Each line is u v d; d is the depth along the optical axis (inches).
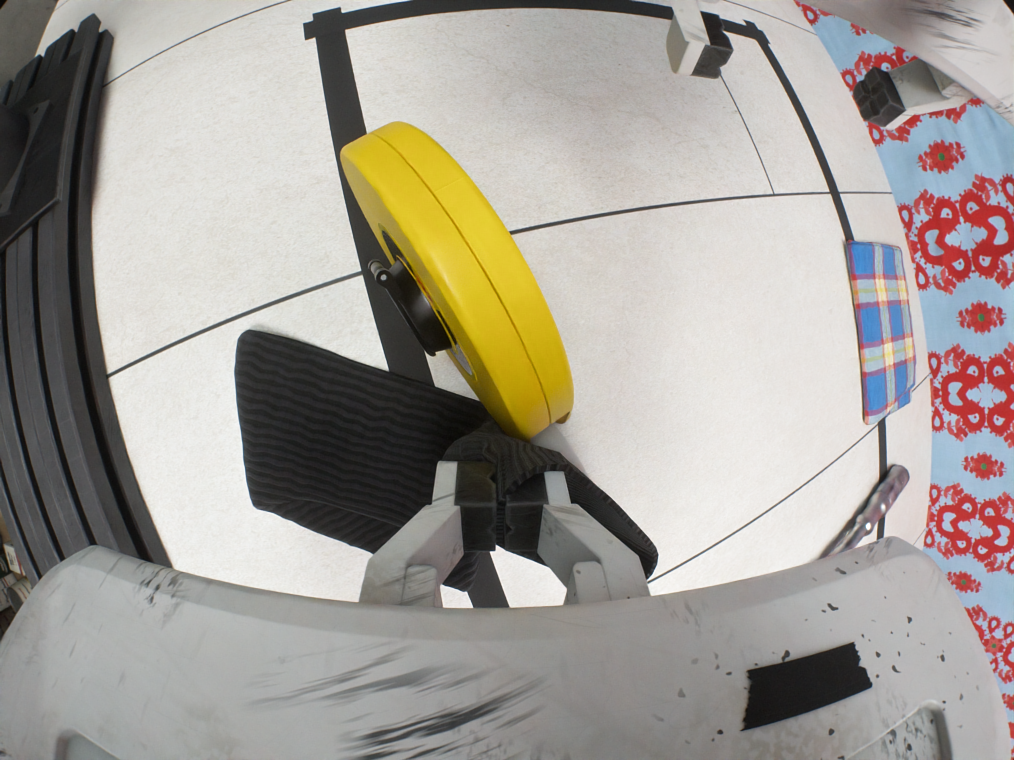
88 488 5.18
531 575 8.80
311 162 7.46
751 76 10.03
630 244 9.04
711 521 9.83
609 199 8.90
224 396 7.28
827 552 11.28
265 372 6.96
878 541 2.38
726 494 9.90
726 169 9.68
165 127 6.49
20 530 4.60
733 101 9.79
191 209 6.89
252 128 7.08
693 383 9.51
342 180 7.63
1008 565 7.85
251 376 6.85
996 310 8.44
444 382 8.26
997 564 8.60
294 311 7.56
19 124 3.29
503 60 8.24
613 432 9.08
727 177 9.69
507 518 3.53
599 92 8.79
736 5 10.04
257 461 6.87
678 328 9.37
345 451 7.59
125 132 6.16
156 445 6.91
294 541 7.67
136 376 6.75
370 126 7.69
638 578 2.68
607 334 8.97
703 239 9.50
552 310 8.69
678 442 9.47
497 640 2.00
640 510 9.32
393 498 7.80
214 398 7.23
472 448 4.52
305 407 7.32
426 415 7.97
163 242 6.77
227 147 6.97
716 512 9.86
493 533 3.63
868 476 11.70
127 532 5.85
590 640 1.99
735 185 9.75
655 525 9.44
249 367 6.84
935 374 12.64
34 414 4.75
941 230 10.25
